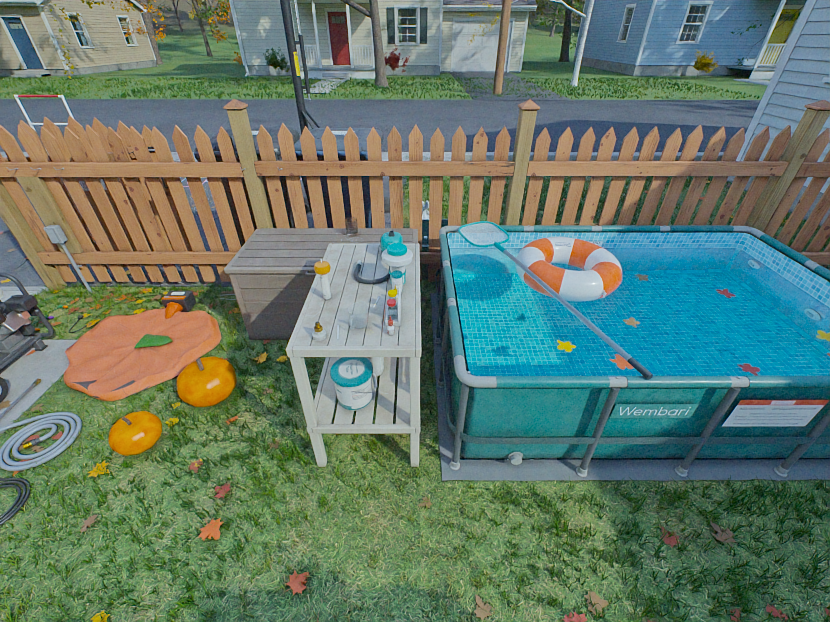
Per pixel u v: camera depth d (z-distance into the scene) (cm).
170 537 157.5
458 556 151.9
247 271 225.6
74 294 298.9
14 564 149.0
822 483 176.7
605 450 177.1
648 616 135.6
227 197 289.9
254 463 183.0
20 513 165.3
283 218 276.0
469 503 169.0
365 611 137.5
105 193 266.7
